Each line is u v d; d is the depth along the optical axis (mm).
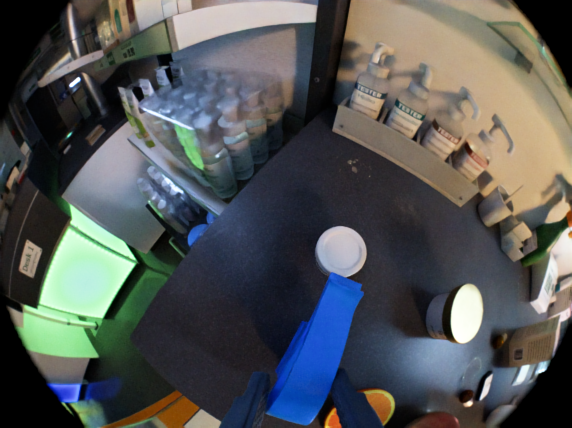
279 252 184
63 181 330
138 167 679
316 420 94
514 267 165
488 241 195
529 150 112
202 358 124
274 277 171
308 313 155
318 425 90
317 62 236
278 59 303
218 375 117
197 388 104
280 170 235
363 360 130
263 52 302
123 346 652
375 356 131
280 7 122
